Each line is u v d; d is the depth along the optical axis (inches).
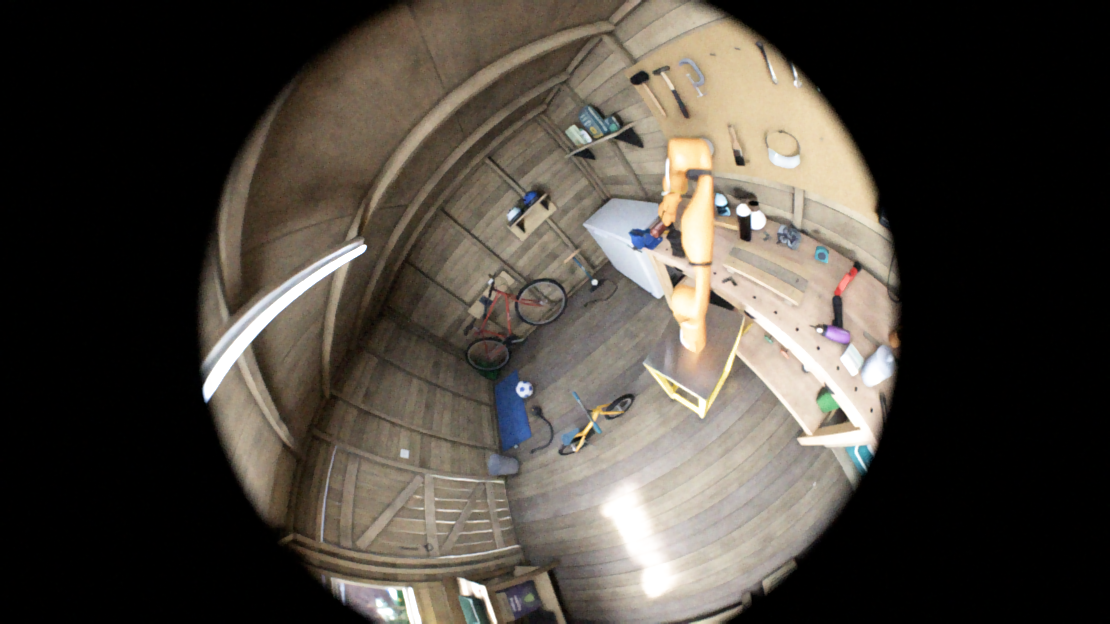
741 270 22.63
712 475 28.79
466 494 53.68
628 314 80.54
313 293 16.70
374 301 66.30
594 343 85.25
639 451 47.77
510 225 77.43
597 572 24.92
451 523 38.71
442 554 25.62
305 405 20.76
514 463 71.36
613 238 63.88
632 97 25.00
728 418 34.70
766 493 14.12
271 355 7.94
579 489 51.06
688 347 25.47
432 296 93.40
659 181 48.17
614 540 31.80
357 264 30.30
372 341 69.20
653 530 28.15
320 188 8.02
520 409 92.22
